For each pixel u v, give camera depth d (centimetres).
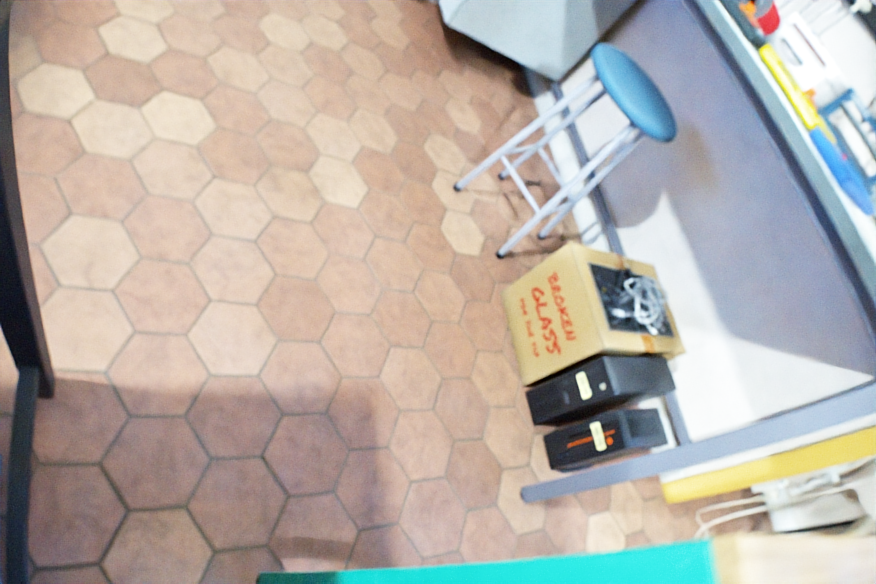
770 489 134.4
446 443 114.4
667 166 163.8
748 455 134.1
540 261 168.2
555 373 129.7
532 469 126.3
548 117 132.3
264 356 98.1
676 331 140.0
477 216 158.6
